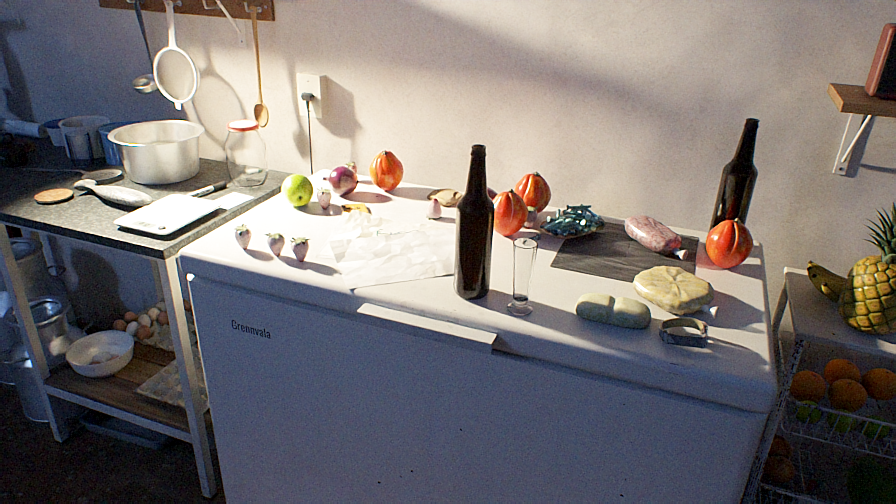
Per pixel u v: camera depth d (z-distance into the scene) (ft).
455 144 5.842
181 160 6.153
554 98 5.342
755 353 3.510
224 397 4.931
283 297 4.334
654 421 3.599
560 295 4.019
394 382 4.210
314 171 6.540
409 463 4.471
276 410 4.767
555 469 4.007
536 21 5.145
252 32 6.147
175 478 6.556
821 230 4.996
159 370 6.543
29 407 7.059
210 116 6.744
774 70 4.672
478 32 5.352
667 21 4.799
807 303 4.535
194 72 6.276
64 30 7.002
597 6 4.934
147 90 6.556
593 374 3.676
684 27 4.774
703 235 4.886
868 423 4.489
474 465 4.249
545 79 5.306
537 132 5.514
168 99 6.859
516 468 4.123
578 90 5.244
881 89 4.068
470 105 5.638
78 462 6.716
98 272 8.484
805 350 5.427
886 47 3.978
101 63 6.999
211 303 4.552
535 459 4.034
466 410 4.079
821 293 4.669
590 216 4.782
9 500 6.255
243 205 5.772
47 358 6.853
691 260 4.495
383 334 4.076
